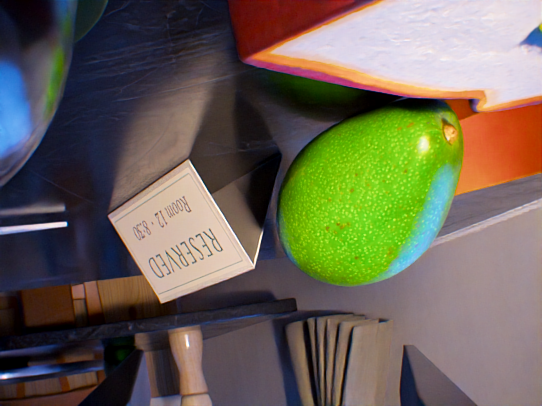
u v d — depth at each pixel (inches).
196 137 14.01
